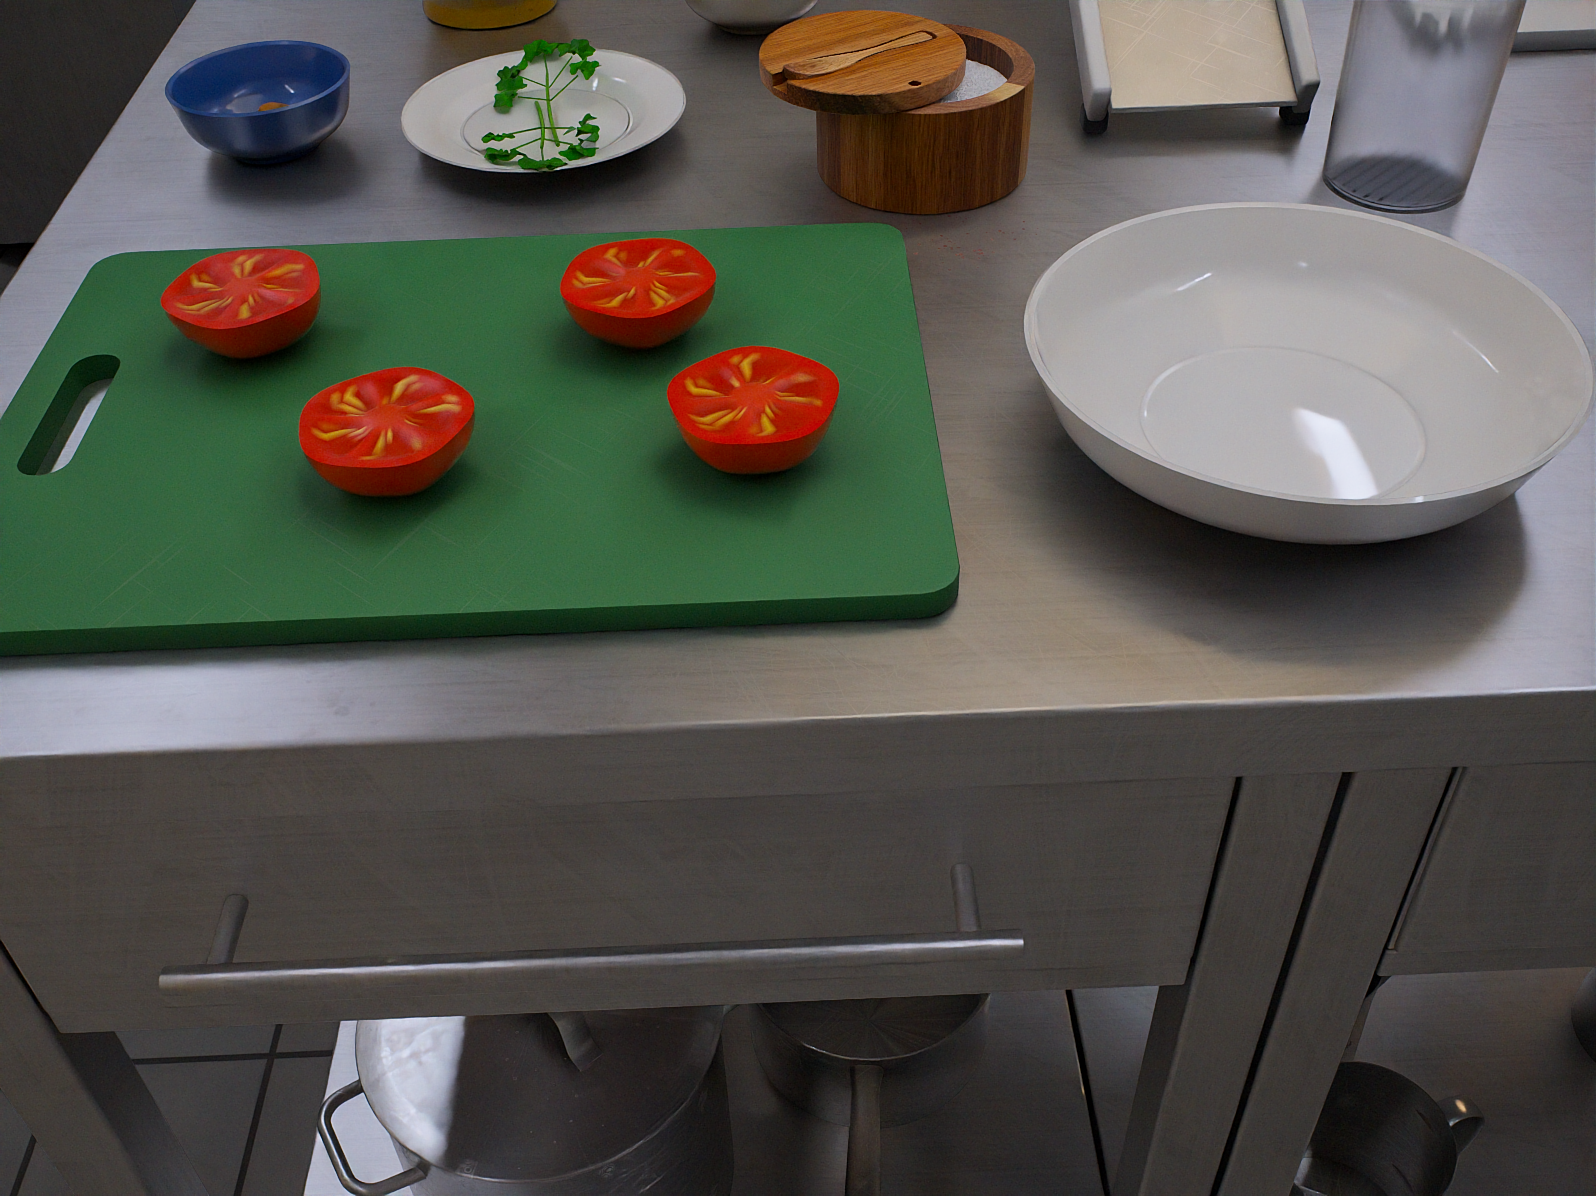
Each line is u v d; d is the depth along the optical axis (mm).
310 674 563
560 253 760
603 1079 980
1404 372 670
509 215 817
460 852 627
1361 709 544
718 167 852
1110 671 554
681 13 1015
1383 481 621
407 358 694
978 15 1000
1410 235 682
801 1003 1273
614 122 883
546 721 543
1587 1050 1224
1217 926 681
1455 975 1283
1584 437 649
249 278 693
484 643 573
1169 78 857
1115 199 813
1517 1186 1147
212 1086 1450
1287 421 653
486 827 617
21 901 638
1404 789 623
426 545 596
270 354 699
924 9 1010
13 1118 1431
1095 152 853
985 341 715
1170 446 642
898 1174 1167
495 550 593
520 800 562
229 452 644
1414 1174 1095
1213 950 693
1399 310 688
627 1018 1012
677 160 859
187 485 628
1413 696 542
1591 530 605
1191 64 861
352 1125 1208
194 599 576
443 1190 979
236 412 666
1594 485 625
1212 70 859
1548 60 927
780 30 820
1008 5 1011
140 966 671
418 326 713
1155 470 567
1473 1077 1214
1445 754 562
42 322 749
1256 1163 824
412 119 870
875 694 548
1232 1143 815
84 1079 738
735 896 652
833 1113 1181
